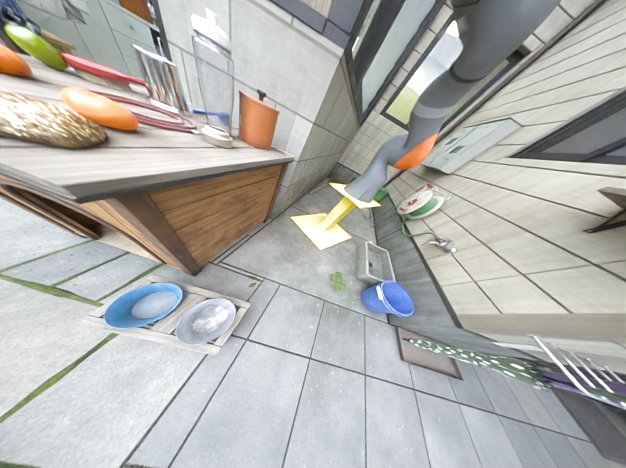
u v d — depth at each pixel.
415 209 1.112
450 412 0.625
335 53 0.407
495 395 0.779
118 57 1.432
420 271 0.887
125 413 0.336
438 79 0.405
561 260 0.474
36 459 0.271
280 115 0.558
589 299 0.394
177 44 0.474
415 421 0.551
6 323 0.357
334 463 0.405
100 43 1.312
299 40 0.405
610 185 0.491
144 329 0.359
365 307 0.851
